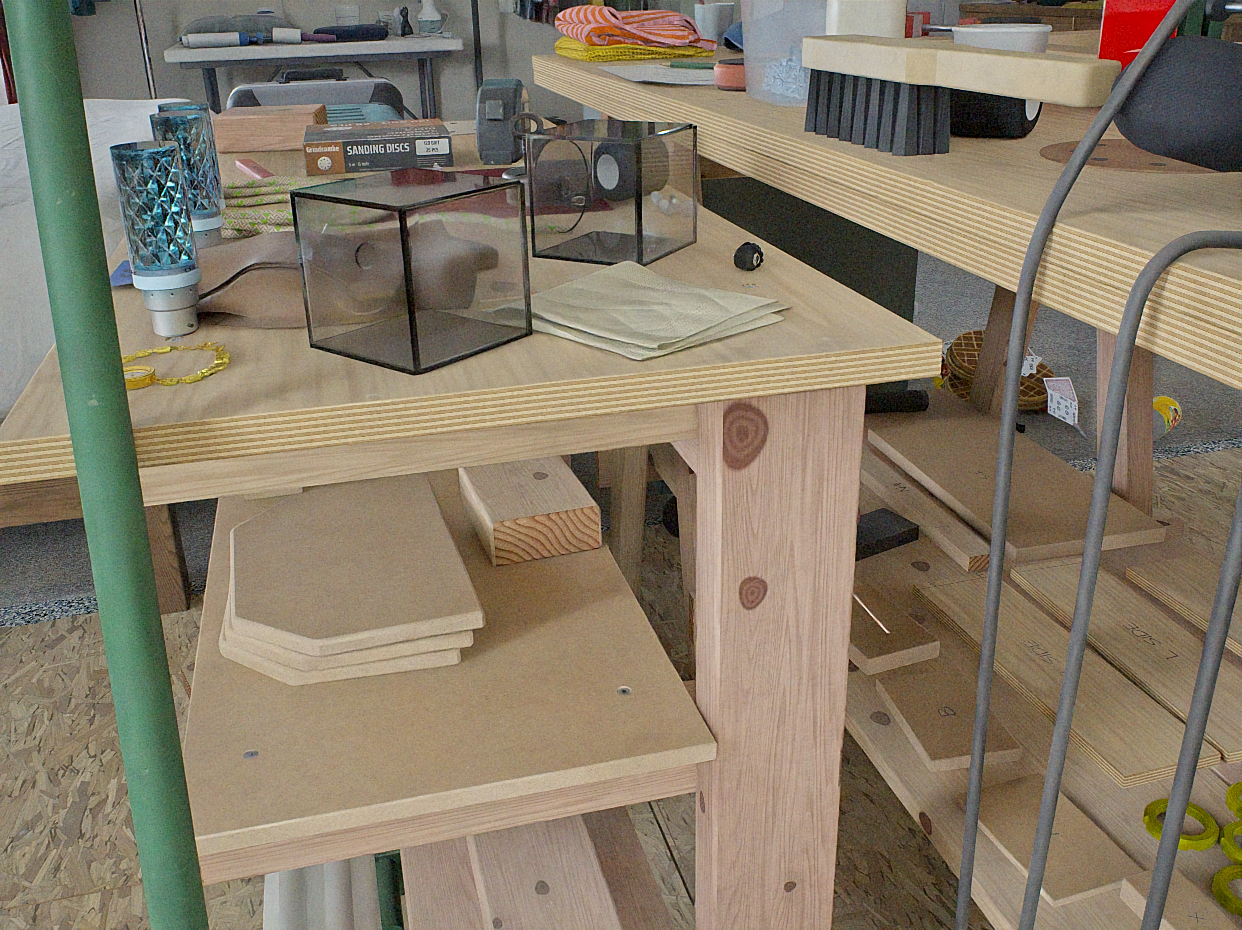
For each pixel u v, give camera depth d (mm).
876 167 659
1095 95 538
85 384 441
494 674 756
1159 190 568
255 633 750
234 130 1194
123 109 2926
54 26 426
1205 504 2197
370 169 1062
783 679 692
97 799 1482
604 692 734
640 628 804
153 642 462
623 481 1679
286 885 876
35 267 1599
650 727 699
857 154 698
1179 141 488
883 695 1095
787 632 680
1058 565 1308
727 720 693
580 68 1365
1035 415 2647
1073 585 1265
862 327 572
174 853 471
